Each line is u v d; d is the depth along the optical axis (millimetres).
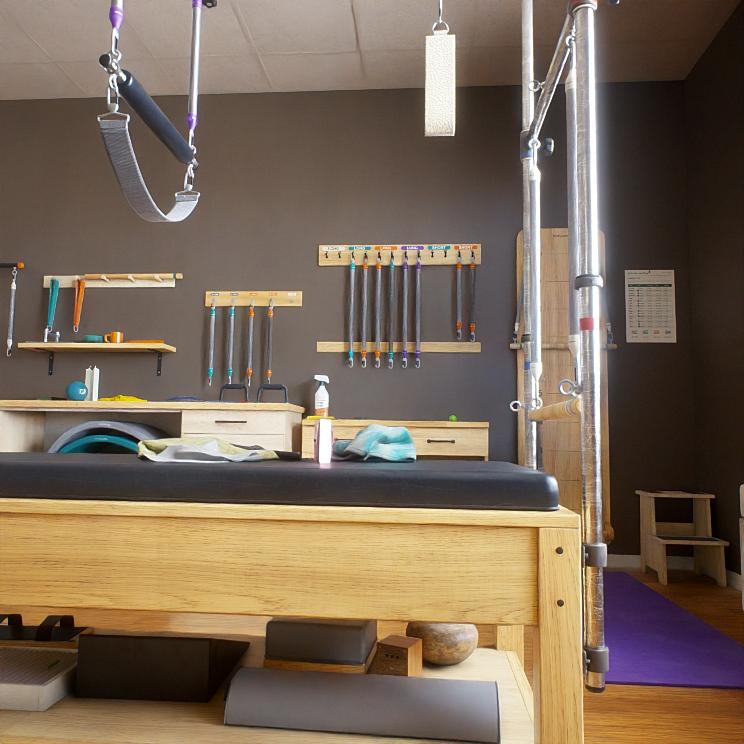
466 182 4074
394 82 4109
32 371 4192
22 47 3800
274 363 4064
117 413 4093
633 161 3999
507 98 4104
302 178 4166
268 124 4221
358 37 3647
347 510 1150
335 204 4131
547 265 3941
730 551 3362
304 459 1621
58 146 4329
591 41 1219
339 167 4152
